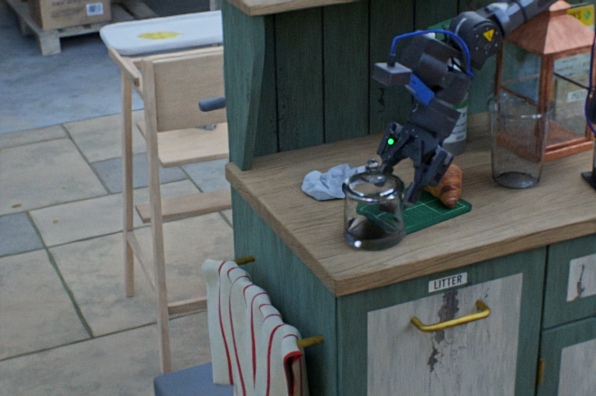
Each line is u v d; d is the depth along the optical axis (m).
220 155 2.980
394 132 1.867
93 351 3.213
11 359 3.188
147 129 2.857
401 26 2.178
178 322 3.336
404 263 1.785
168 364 3.063
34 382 3.087
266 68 2.099
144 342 3.246
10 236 3.852
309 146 2.202
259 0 1.892
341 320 1.801
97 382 3.077
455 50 1.772
